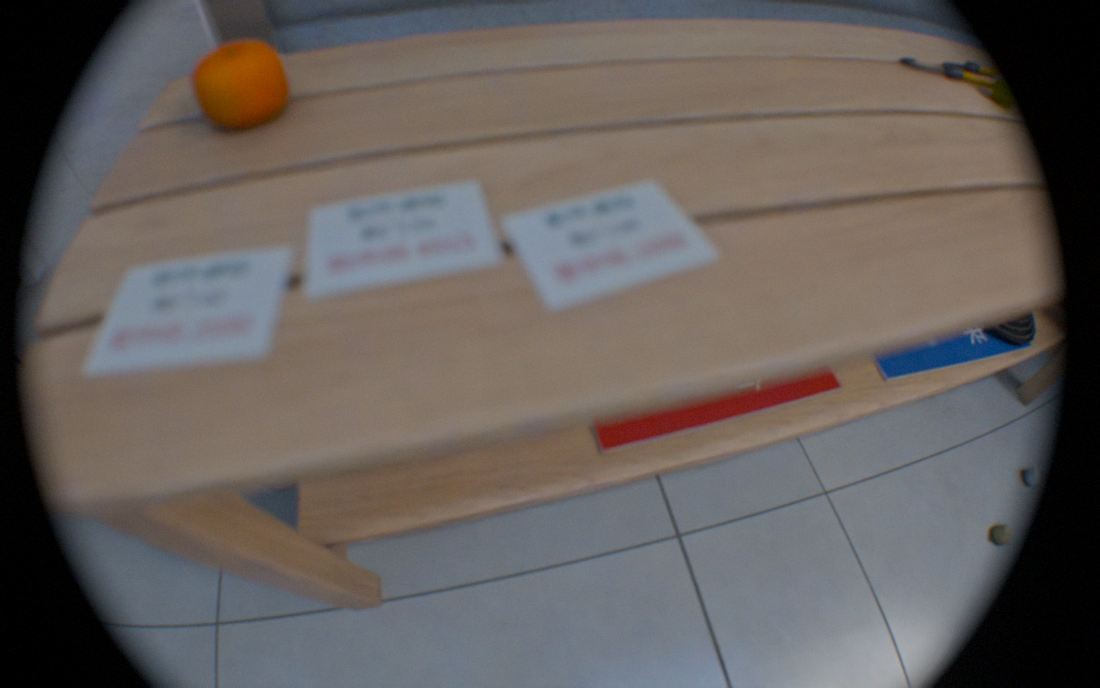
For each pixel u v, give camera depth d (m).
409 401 0.169
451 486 0.435
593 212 0.234
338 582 0.394
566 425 0.179
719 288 0.205
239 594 0.506
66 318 0.190
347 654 0.476
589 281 0.205
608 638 0.494
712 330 0.191
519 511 0.579
